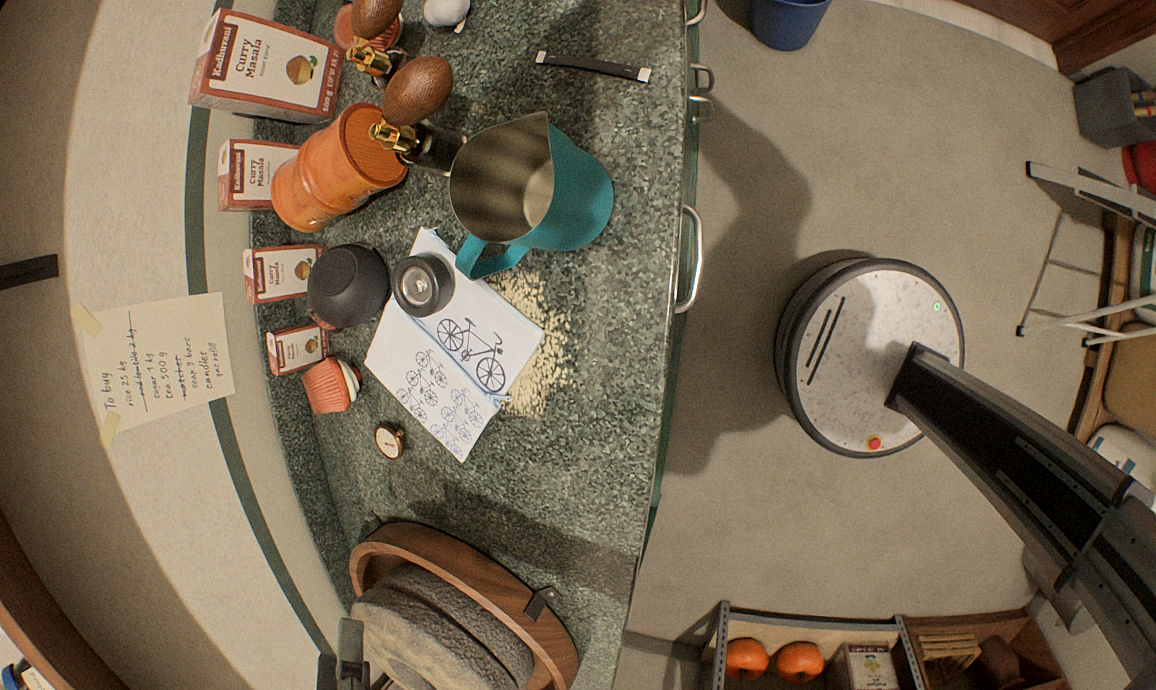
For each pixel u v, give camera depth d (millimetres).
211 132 300
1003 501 313
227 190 283
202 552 340
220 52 204
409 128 262
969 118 648
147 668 192
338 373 417
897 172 805
